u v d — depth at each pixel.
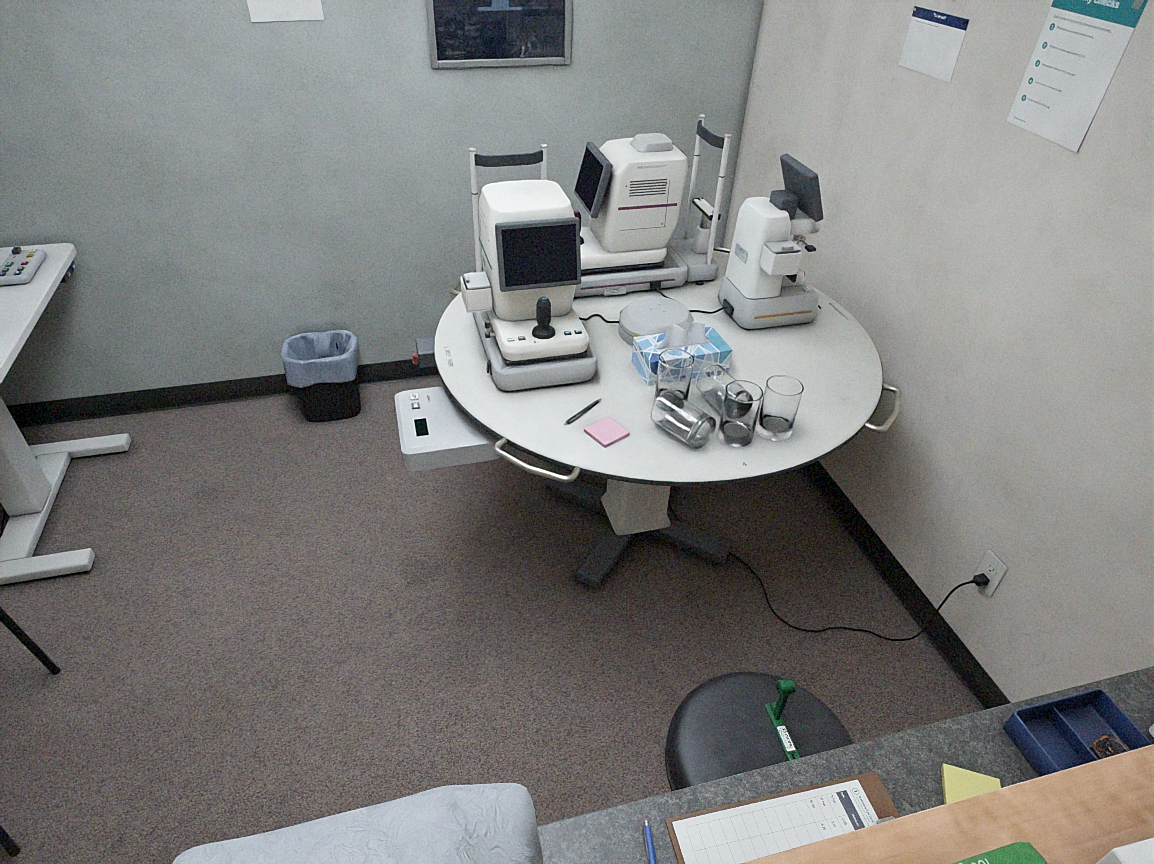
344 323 2.967
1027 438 1.772
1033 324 1.710
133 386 2.901
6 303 2.155
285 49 2.338
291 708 1.982
